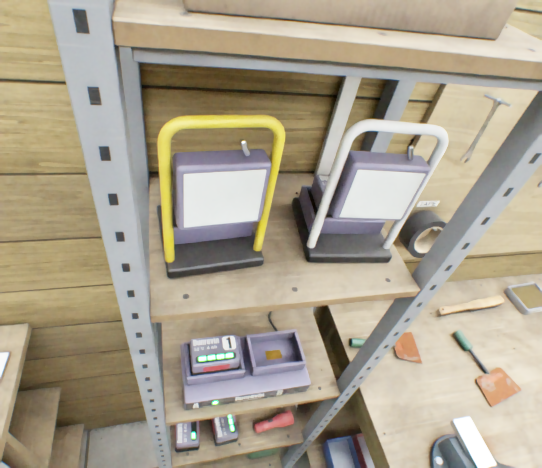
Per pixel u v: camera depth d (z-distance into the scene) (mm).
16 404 1166
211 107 634
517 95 725
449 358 1056
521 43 361
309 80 634
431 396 967
